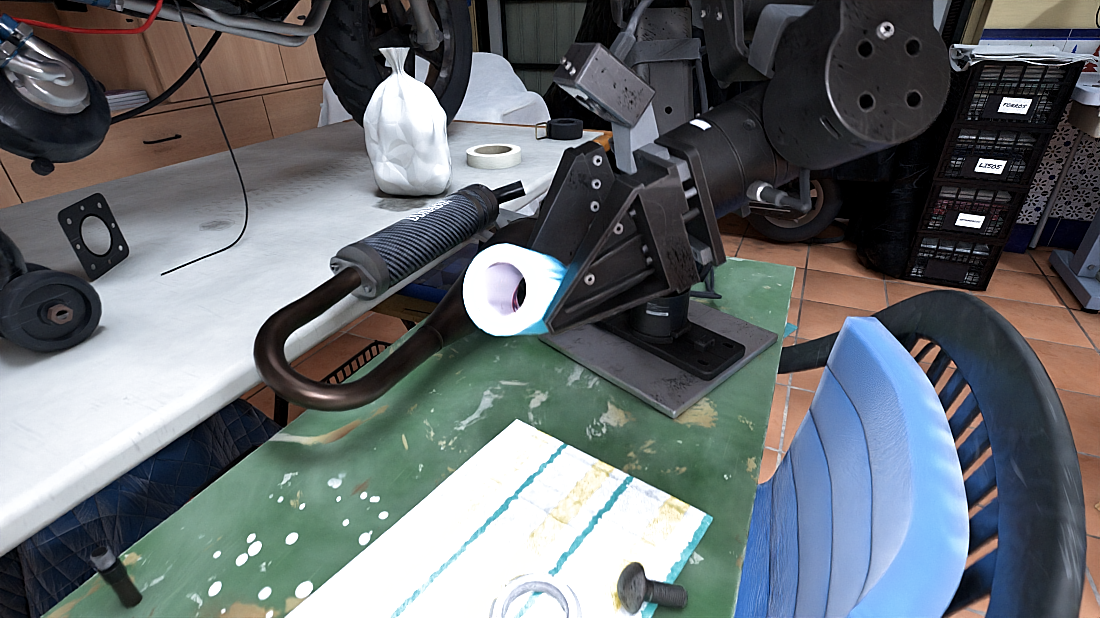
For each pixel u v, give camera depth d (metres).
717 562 0.386
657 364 0.579
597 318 0.307
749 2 0.309
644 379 0.557
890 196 2.180
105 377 0.497
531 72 3.258
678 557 0.388
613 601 0.360
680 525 0.411
